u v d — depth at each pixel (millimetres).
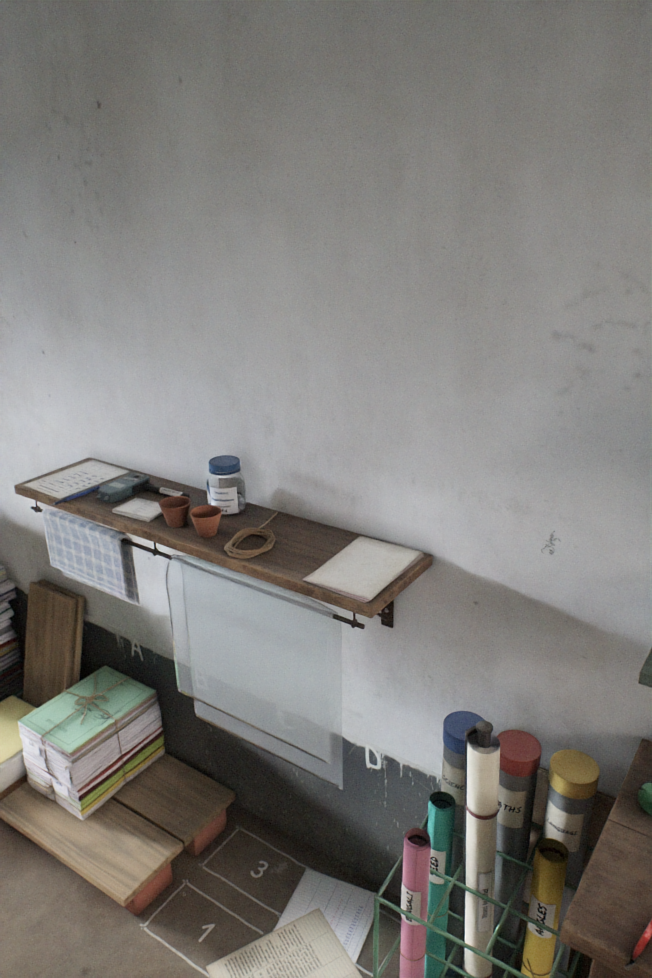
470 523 1429
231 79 1412
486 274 1255
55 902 1903
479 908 1413
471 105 1181
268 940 1797
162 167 1576
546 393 1262
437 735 1652
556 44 1086
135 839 1959
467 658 1537
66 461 2117
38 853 2041
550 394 1259
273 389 1599
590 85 1078
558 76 1098
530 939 1397
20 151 1809
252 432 1674
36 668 2386
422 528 1496
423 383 1389
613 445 1226
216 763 2177
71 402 2015
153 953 1775
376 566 1449
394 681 1673
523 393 1285
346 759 1849
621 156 1085
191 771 2177
